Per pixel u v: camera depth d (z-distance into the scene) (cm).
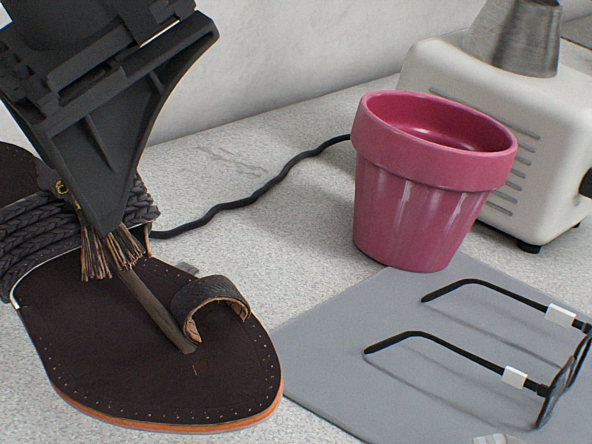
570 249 137.1
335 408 97.7
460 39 138.6
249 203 125.8
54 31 64.8
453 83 132.5
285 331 105.9
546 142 129.0
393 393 101.8
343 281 117.1
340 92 162.3
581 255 136.5
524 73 132.7
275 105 153.2
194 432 68.8
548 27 132.4
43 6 64.0
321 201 131.4
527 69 132.6
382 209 119.3
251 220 123.3
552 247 136.4
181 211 121.1
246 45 141.9
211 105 141.2
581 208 137.3
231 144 138.4
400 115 126.9
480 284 114.1
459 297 119.7
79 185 68.8
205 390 69.8
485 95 131.1
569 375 106.6
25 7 64.2
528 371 110.6
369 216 120.7
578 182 131.9
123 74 65.5
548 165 129.4
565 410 106.4
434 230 119.1
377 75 173.1
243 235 120.0
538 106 128.8
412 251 120.3
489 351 112.0
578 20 229.0
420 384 104.1
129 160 69.6
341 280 117.2
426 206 117.6
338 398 99.1
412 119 127.4
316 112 153.7
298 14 148.5
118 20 65.2
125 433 88.7
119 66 65.4
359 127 118.9
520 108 129.6
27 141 117.4
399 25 172.2
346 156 143.9
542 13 131.7
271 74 149.2
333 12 155.3
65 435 86.8
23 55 66.4
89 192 69.3
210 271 112.3
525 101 129.4
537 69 133.1
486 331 115.1
